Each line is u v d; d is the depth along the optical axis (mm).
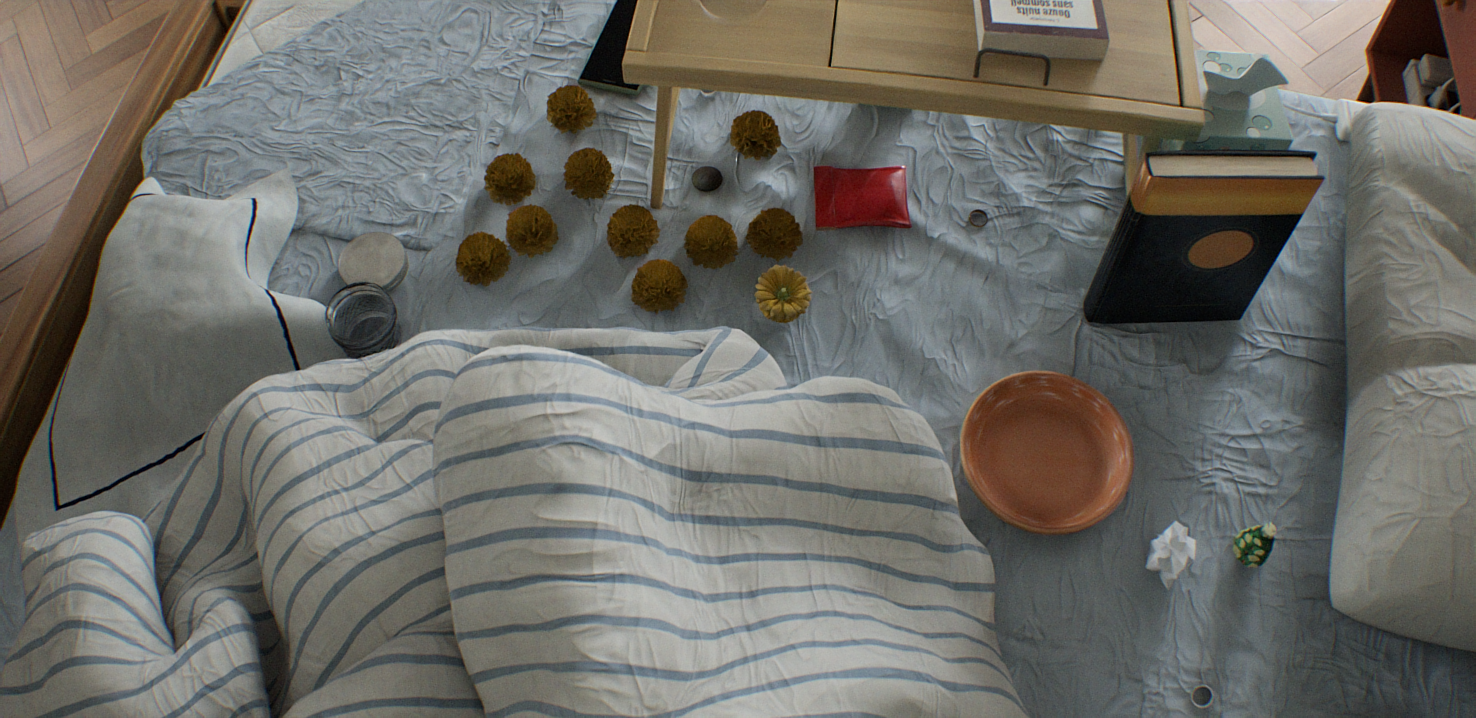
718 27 1076
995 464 1109
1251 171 992
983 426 1127
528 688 792
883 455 970
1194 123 1011
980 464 1110
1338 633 1030
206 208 1178
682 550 872
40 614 889
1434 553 927
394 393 1058
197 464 1052
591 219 1265
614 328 1129
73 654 848
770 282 1182
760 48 1063
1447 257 1063
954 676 906
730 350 1049
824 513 944
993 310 1201
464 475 847
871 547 961
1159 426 1138
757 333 1195
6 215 1970
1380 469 981
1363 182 1161
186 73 1552
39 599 904
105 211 1419
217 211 1181
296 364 1175
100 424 1135
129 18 2197
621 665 766
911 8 1079
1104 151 1297
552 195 1280
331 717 797
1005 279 1218
